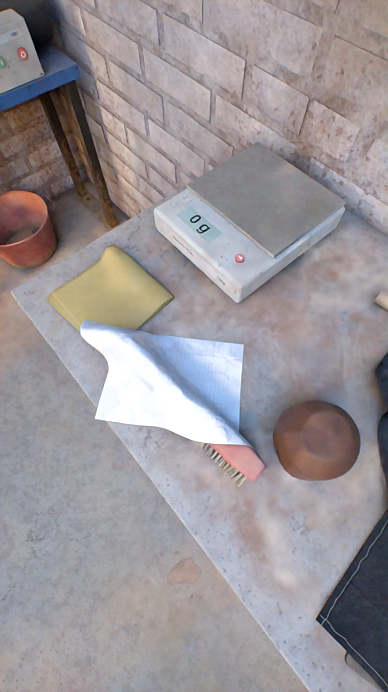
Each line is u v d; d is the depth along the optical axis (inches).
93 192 70.94
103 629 39.63
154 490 46.08
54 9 41.99
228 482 18.09
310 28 20.99
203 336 21.89
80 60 44.76
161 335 21.88
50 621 39.97
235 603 40.66
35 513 44.92
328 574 16.31
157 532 43.92
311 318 22.44
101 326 19.49
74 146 65.04
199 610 40.38
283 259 21.97
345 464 15.28
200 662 38.33
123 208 66.73
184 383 18.47
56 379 53.04
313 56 21.88
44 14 39.28
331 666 14.85
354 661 14.74
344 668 14.82
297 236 21.62
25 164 61.31
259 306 22.85
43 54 42.75
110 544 43.35
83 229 66.50
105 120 49.63
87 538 43.65
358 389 20.31
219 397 20.09
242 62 26.07
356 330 22.04
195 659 38.44
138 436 19.16
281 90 25.01
